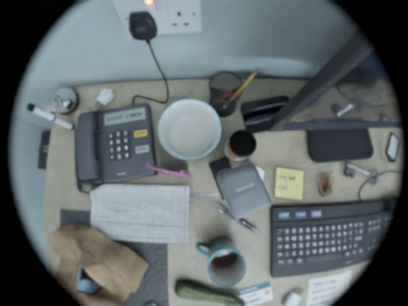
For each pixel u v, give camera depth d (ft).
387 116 0.926
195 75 1.703
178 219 1.418
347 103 0.754
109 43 1.223
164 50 1.349
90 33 1.100
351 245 1.319
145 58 1.429
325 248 1.319
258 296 1.304
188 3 0.848
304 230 1.356
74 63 1.391
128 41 1.225
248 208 0.841
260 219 1.430
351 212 1.385
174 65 1.542
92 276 1.114
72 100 1.528
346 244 1.323
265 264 1.360
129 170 1.400
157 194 1.447
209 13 1.029
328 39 1.189
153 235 1.391
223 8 0.993
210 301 1.238
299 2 0.912
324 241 1.333
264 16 1.043
